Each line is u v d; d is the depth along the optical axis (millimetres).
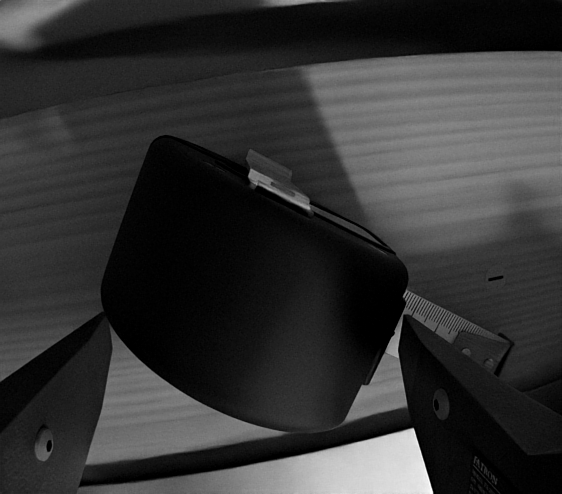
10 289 153
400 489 173
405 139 157
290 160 155
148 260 97
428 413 107
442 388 100
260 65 310
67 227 152
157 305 95
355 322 97
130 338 98
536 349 174
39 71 195
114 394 162
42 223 151
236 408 93
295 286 91
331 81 152
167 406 165
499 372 161
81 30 146
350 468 170
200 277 92
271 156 154
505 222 164
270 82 150
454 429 95
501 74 156
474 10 191
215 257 91
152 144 112
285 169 147
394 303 104
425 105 155
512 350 173
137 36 171
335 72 151
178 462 168
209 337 92
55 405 92
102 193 151
